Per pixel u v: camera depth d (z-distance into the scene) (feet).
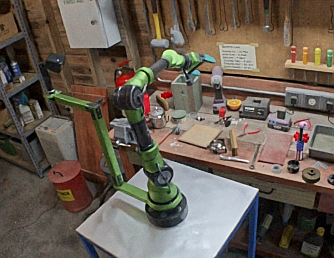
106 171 7.551
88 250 4.246
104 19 6.263
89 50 7.664
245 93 5.973
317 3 4.337
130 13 6.726
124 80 6.916
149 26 6.234
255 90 5.755
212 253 3.430
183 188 4.411
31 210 8.711
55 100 4.091
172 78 6.702
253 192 4.110
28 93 10.732
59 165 8.299
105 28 6.343
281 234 5.701
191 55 4.041
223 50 5.692
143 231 3.870
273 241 5.607
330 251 4.930
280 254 5.349
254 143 4.876
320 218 5.802
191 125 5.650
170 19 5.895
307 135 4.777
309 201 4.272
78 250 7.278
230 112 5.805
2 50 10.360
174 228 3.835
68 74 8.890
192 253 3.477
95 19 6.225
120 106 3.112
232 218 3.808
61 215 8.382
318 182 3.955
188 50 6.090
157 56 6.564
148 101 6.160
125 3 6.517
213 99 6.324
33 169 9.879
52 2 7.788
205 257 3.401
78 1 6.174
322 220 5.749
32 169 9.919
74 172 7.961
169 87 6.884
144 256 3.545
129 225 3.989
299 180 4.060
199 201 4.151
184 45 6.072
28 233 7.947
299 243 5.438
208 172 5.042
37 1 8.048
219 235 3.626
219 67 5.655
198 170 4.679
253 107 5.385
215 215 3.899
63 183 7.792
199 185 4.408
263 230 5.667
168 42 6.117
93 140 8.762
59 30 8.247
